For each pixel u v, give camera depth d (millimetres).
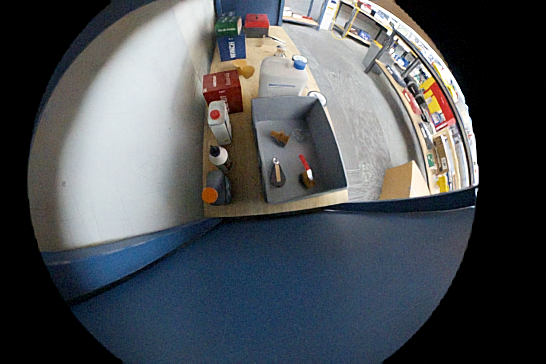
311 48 1069
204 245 298
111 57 85
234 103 571
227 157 463
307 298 91
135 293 76
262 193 576
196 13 346
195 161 590
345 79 974
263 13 735
